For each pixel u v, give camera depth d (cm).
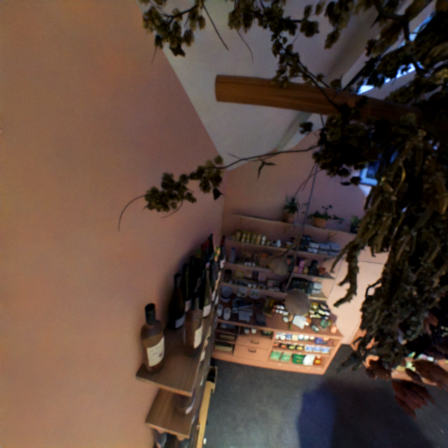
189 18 18.7
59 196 16.8
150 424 45.1
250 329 193.2
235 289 235.6
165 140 39.8
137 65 24.3
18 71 11.2
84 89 16.8
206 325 61.6
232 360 194.7
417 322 23.1
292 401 151.1
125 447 35.4
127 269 32.4
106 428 27.6
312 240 197.0
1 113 10.7
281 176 192.2
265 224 208.0
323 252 187.9
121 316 31.5
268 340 180.2
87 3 14.8
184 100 45.6
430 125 17.4
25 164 12.8
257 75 50.6
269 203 201.3
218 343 209.2
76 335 20.4
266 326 177.4
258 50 39.8
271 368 190.9
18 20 11.0
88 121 18.6
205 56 35.7
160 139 37.4
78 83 15.9
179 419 47.9
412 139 17.0
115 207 26.7
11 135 11.4
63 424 19.0
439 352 28.2
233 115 71.7
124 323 32.7
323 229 179.1
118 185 26.6
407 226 18.7
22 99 11.7
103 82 19.1
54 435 18.2
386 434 127.2
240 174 197.5
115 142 24.1
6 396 13.4
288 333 173.6
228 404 143.9
